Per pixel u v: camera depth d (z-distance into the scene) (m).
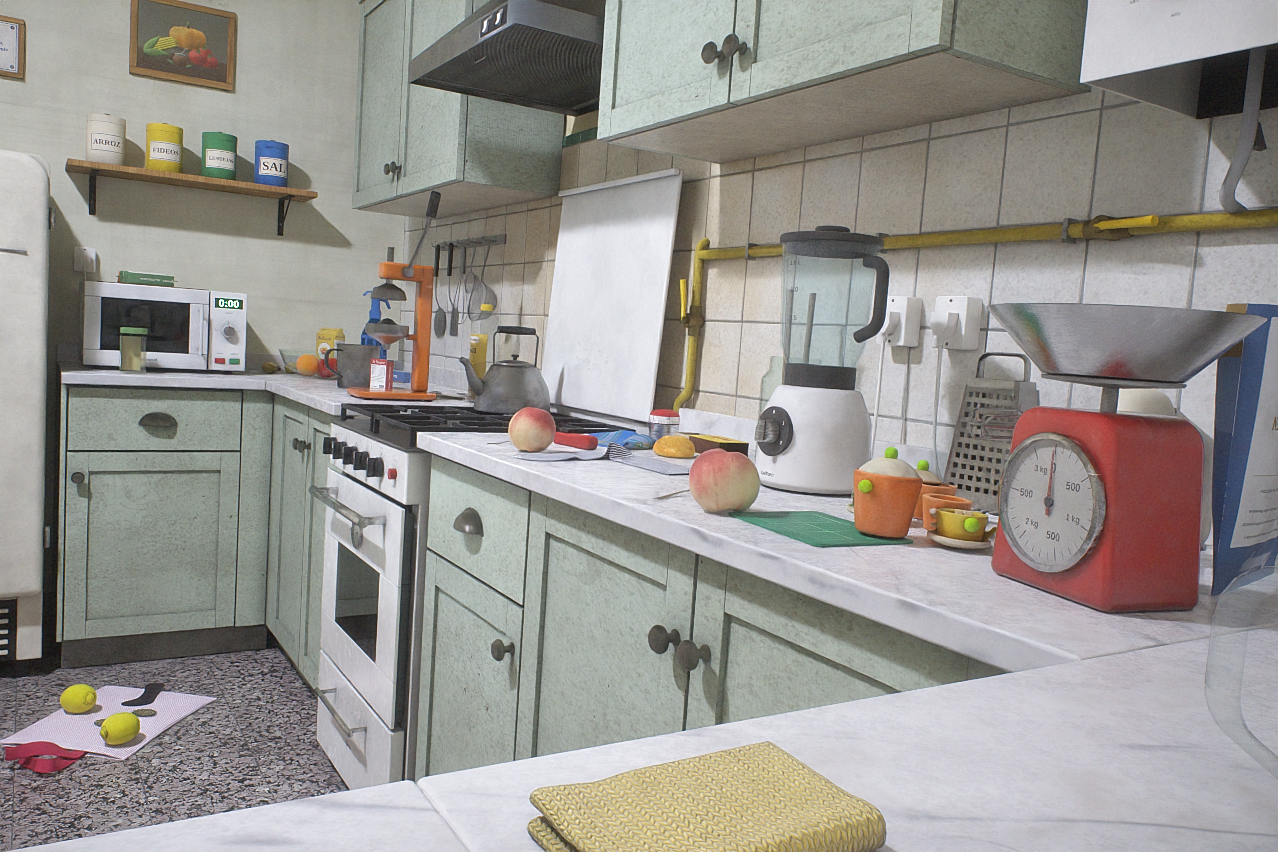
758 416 1.966
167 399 2.936
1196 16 1.000
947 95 1.424
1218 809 0.461
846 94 1.457
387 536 1.965
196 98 3.409
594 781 0.409
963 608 0.807
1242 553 0.935
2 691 2.727
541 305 2.803
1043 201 1.420
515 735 1.551
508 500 1.582
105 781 2.253
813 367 1.400
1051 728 0.551
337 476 2.285
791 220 1.889
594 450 1.761
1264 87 1.160
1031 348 0.876
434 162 2.720
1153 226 1.252
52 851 0.358
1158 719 0.577
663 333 2.264
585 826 0.369
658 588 1.220
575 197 2.541
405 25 2.922
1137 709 0.592
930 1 1.215
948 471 1.383
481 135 2.579
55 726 2.498
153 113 3.346
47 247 2.690
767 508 1.249
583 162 2.601
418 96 2.839
